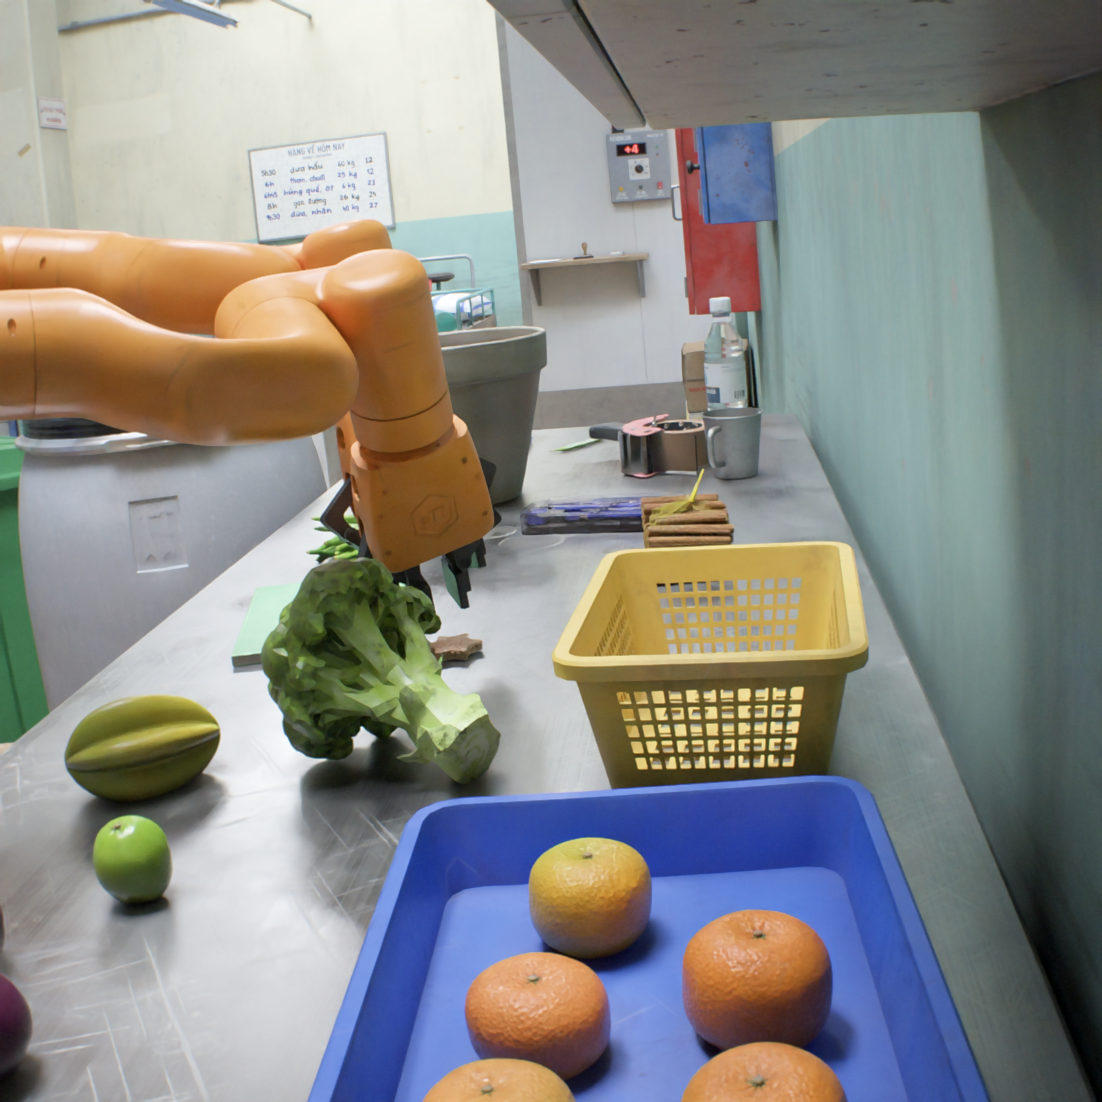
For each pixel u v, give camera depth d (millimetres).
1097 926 558
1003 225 674
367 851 772
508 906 688
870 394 1330
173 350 787
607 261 6176
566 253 6492
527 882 710
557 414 6703
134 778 863
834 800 690
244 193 8877
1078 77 496
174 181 8906
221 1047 581
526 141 6369
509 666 1077
